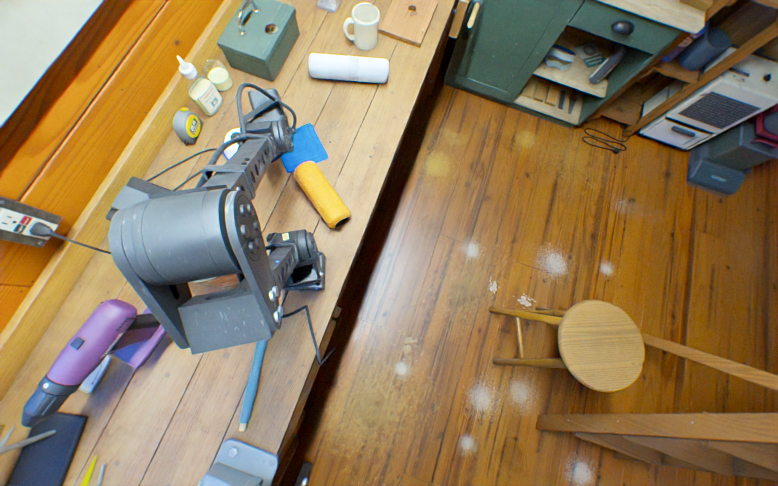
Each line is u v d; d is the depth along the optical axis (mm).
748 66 1554
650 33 1326
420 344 1609
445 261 1730
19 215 542
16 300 631
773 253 1904
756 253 1891
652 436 1001
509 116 2005
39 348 682
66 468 623
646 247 1846
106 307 511
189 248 207
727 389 1671
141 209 210
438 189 1837
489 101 2023
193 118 796
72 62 581
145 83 735
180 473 644
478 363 1608
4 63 470
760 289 1833
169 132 827
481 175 1883
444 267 1721
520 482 1485
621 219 1880
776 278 1860
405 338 1619
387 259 1708
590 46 1784
